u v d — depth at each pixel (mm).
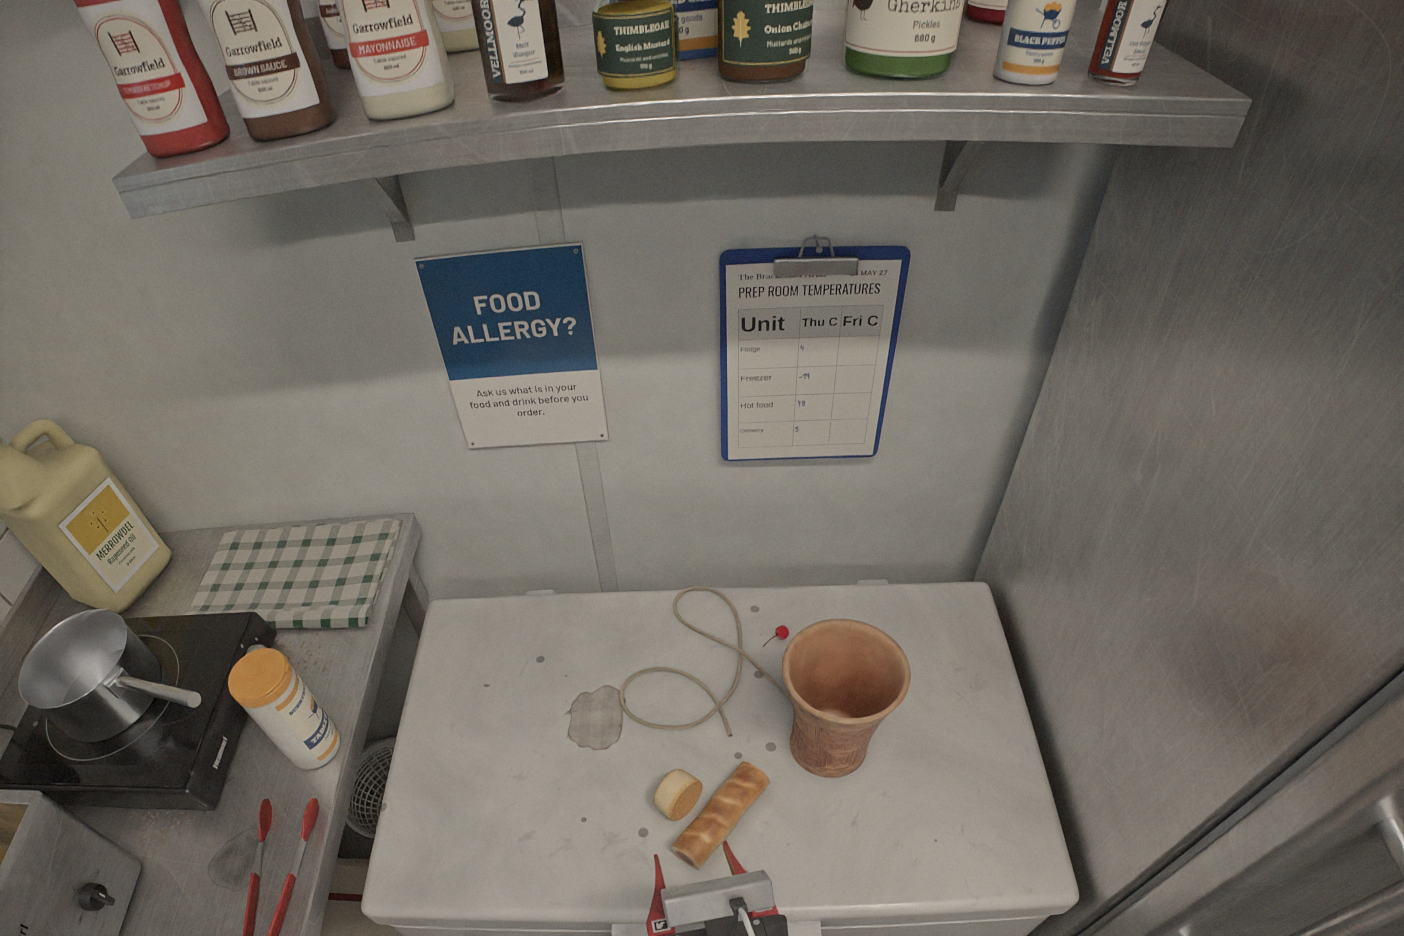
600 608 1137
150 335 951
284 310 933
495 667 1085
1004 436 1087
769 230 856
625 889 880
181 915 832
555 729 1017
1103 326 760
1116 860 778
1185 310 616
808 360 975
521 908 874
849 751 893
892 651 856
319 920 858
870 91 491
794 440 1079
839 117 504
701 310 944
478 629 1129
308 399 1048
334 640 1070
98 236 835
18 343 948
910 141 766
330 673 1035
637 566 1331
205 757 902
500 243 871
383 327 960
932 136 511
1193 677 642
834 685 943
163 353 975
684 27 542
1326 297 459
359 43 480
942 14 465
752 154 785
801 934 853
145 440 1097
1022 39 472
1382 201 409
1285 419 509
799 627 1092
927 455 1122
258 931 818
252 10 455
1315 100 449
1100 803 817
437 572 1348
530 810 948
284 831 893
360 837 1644
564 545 1291
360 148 520
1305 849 512
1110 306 742
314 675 1034
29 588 1110
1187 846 663
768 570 1335
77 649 959
